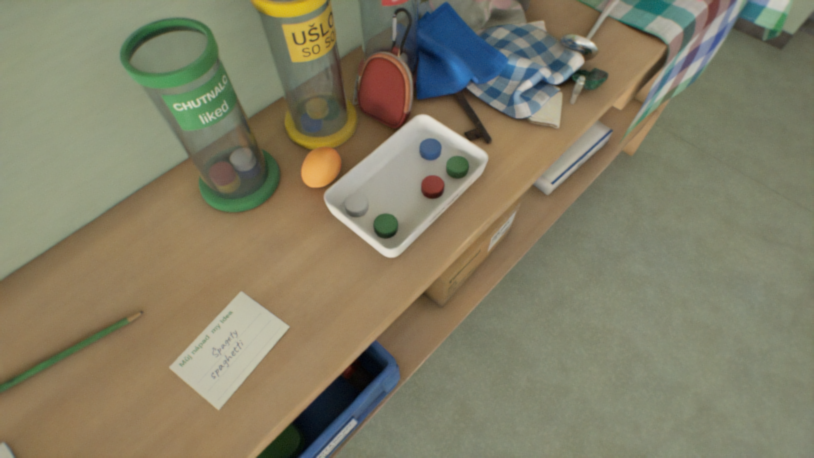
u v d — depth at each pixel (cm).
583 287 137.2
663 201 152.7
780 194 154.0
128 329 48.3
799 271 139.7
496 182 57.8
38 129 44.8
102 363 46.5
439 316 109.9
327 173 54.7
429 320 109.4
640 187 155.6
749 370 124.8
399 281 51.0
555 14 74.8
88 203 53.7
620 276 139.0
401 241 53.1
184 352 46.9
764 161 161.1
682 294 136.0
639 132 153.6
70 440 42.9
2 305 49.6
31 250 52.0
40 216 50.4
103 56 45.0
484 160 56.6
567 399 121.1
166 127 55.1
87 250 53.0
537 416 119.0
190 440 42.9
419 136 61.1
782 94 177.7
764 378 123.7
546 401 120.9
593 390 122.3
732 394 121.7
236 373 45.8
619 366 125.4
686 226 147.8
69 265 52.0
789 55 189.0
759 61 187.2
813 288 136.9
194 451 42.4
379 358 93.7
